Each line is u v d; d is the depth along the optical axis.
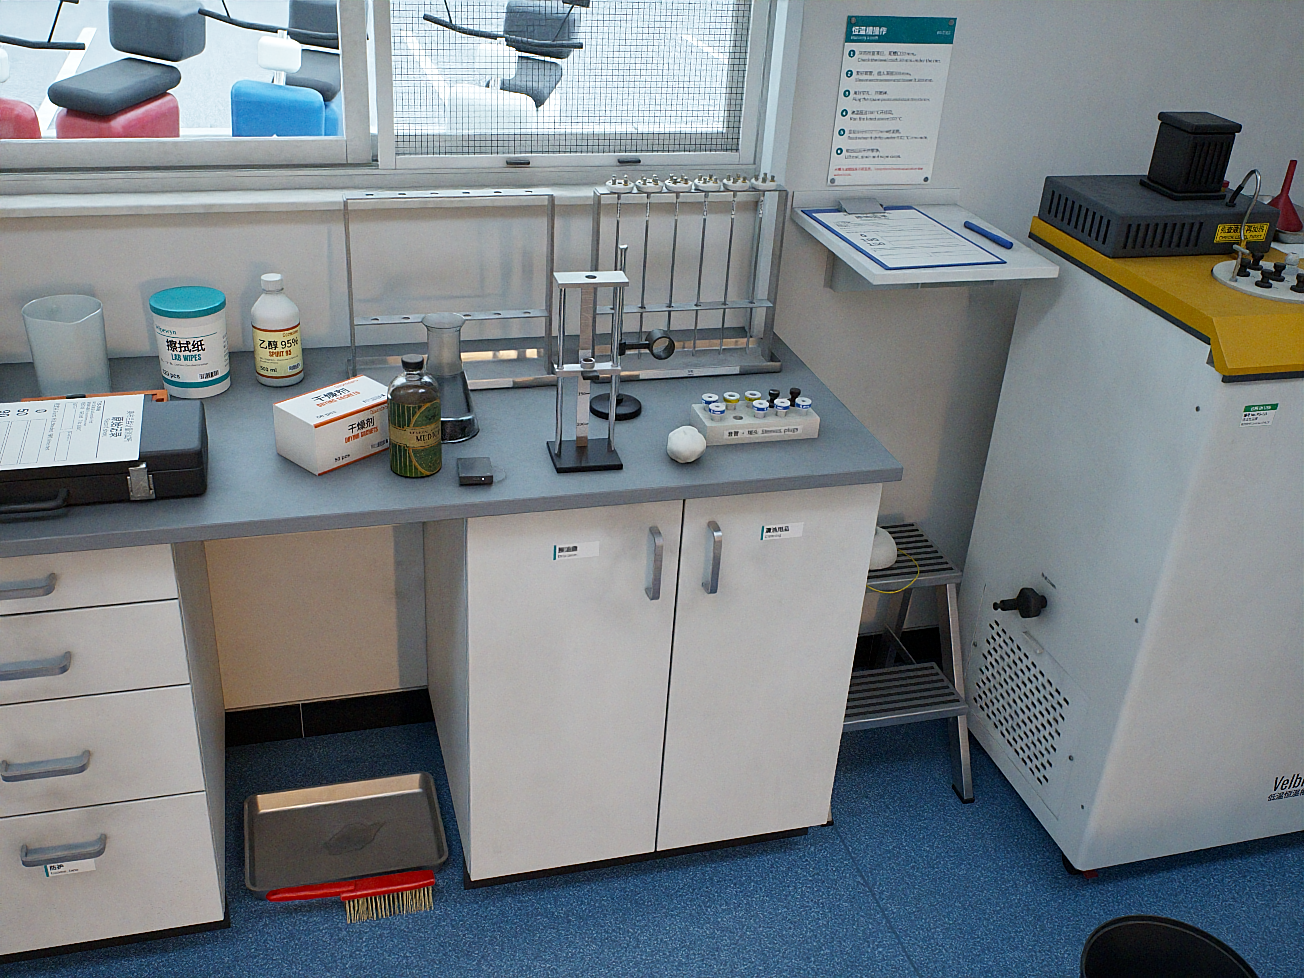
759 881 2.368
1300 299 1.953
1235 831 2.403
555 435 1.919
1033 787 2.456
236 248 2.145
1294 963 2.269
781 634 2.129
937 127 2.384
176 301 2.008
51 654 1.784
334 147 2.187
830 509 2.033
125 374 2.116
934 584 2.551
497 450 1.955
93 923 2.027
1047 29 2.354
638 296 2.386
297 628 2.527
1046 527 2.338
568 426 2.043
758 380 2.248
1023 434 2.386
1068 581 2.285
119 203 2.040
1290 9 2.471
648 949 2.214
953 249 2.200
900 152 2.388
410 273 2.247
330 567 2.482
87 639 1.788
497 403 2.102
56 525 1.691
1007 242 2.226
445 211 2.212
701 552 2.004
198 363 2.023
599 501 1.867
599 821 2.219
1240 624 2.129
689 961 2.197
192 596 2.016
